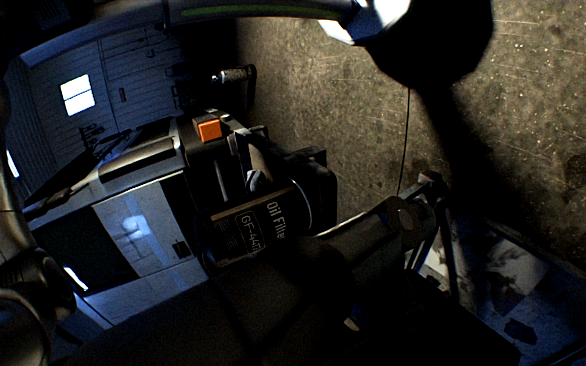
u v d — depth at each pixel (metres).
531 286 0.387
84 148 4.793
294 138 1.939
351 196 1.494
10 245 0.110
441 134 0.754
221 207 0.289
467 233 0.638
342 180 1.527
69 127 4.261
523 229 0.493
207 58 4.030
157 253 1.731
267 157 0.422
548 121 0.333
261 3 0.480
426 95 0.748
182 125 1.998
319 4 0.547
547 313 0.314
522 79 0.368
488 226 0.548
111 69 4.395
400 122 0.931
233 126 1.807
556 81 0.265
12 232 0.116
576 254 0.283
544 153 0.374
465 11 0.427
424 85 0.736
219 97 4.044
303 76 1.474
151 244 1.668
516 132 0.454
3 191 0.116
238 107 3.115
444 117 0.712
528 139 0.418
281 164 0.373
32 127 3.149
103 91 4.529
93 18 0.276
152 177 1.478
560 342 0.238
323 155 0.301
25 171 2.772
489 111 0.526
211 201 2.089
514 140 0.469
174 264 1.872
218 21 2.668
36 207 0.794
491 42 0.408
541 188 0.407
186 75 5.761
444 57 0.598
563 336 0.234
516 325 0.430
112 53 4.184
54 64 3.219
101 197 1.287
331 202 0.262
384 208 0.063
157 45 4.848
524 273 0.417
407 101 0.848
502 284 0.503
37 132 3.372
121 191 1.377
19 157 2.581
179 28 4.558
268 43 1.704
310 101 1.523
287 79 1.676
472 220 0.609
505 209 0.560
